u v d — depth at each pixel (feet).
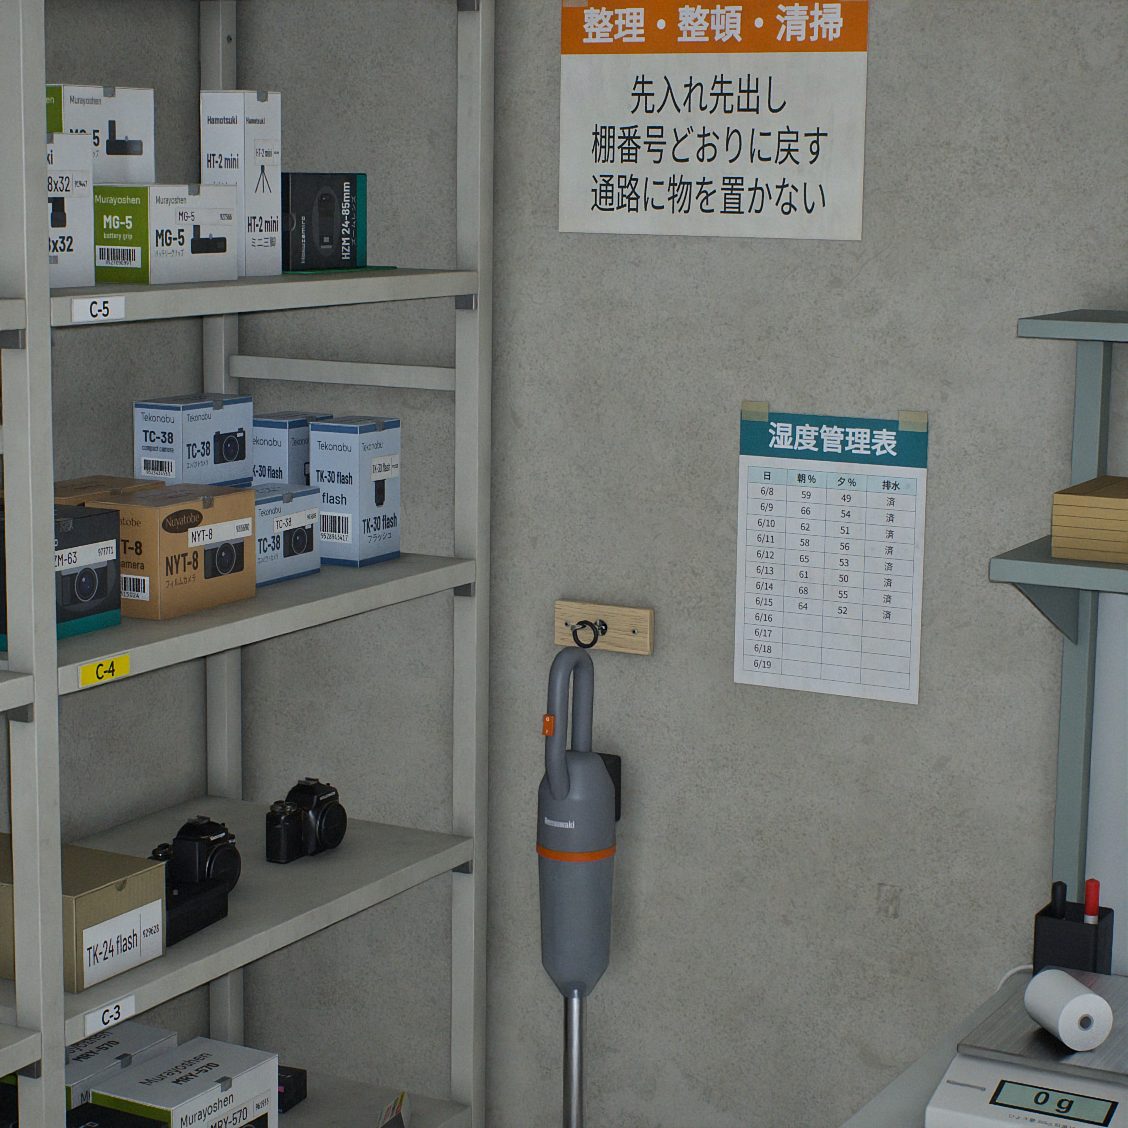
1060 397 9.610
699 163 10.204
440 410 10.972
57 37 10.305
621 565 10.639
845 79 9.851
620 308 10.475
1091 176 9.435
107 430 10.818
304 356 11.282
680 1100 10.858
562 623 10.751
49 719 8.369
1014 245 9.616
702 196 10.218
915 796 10.128
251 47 11.193
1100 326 8.696
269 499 10.016
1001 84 9.555
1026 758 9.876
